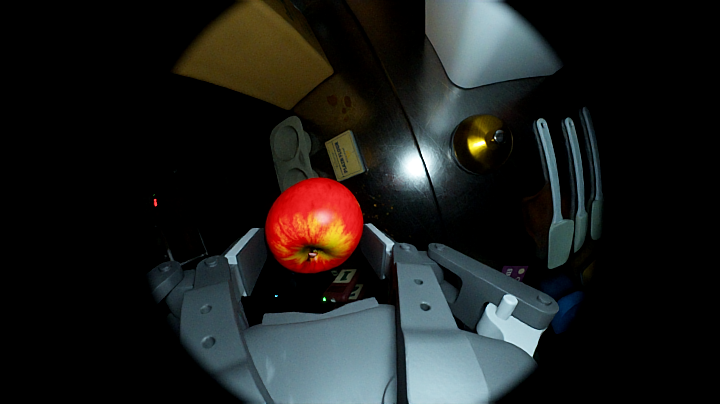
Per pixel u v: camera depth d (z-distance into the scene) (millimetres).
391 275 67
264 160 1595
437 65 172
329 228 70
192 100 1317
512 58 92
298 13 191
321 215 69
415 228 265
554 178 139
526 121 147
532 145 150
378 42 187
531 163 156
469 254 211
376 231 89
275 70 184
